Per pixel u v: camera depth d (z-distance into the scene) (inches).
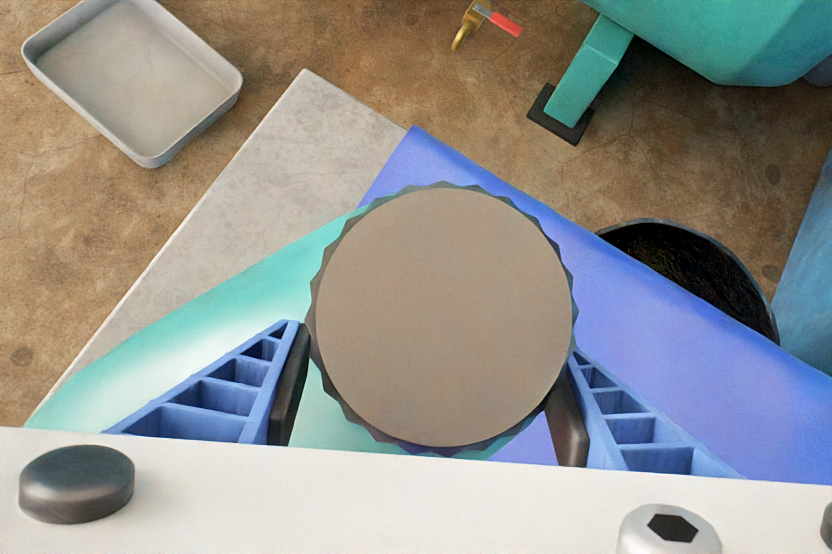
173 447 2.45
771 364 23.04
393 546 2.18
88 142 55.74
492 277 5.18
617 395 5.55
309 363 6.28
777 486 2.70
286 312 6.49
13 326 50.63
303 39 62.59
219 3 61.87
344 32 63.69
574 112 63.55
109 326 19.27
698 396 22.29
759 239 66.64
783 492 2.67
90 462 2.20
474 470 2.55
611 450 4.69
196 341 6.69
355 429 6.26
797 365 23.38
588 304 22.33
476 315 5.13
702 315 23.10
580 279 22.48
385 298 5.06
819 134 72.06
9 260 51.89
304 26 63.00
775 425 22.49
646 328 22.47
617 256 23.16
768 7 48.41
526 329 5.16
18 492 2.13
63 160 54.90
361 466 2.49
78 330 51.48
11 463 2.28
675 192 66.20
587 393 5.42
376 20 64.80
